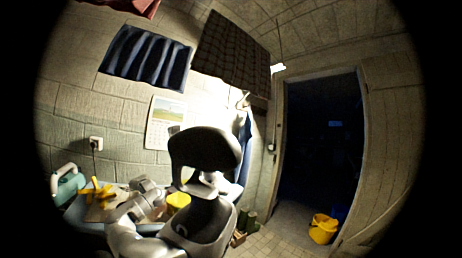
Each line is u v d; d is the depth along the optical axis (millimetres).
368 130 479
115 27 389
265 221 992
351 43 604
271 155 1219
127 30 328
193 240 96
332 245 355
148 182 254
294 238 666
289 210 1232
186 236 100
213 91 904
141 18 499
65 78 202
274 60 1320
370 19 284
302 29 733
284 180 2456
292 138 5336
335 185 1713
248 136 952
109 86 418
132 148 501
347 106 2297
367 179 370
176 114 697
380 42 347
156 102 614
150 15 202
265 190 1141
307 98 2441
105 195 214
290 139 5413
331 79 1360
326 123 4057
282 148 1180
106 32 353
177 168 148
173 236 95
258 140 1256
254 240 729
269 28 834
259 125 1280
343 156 2806
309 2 460
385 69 333
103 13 294
